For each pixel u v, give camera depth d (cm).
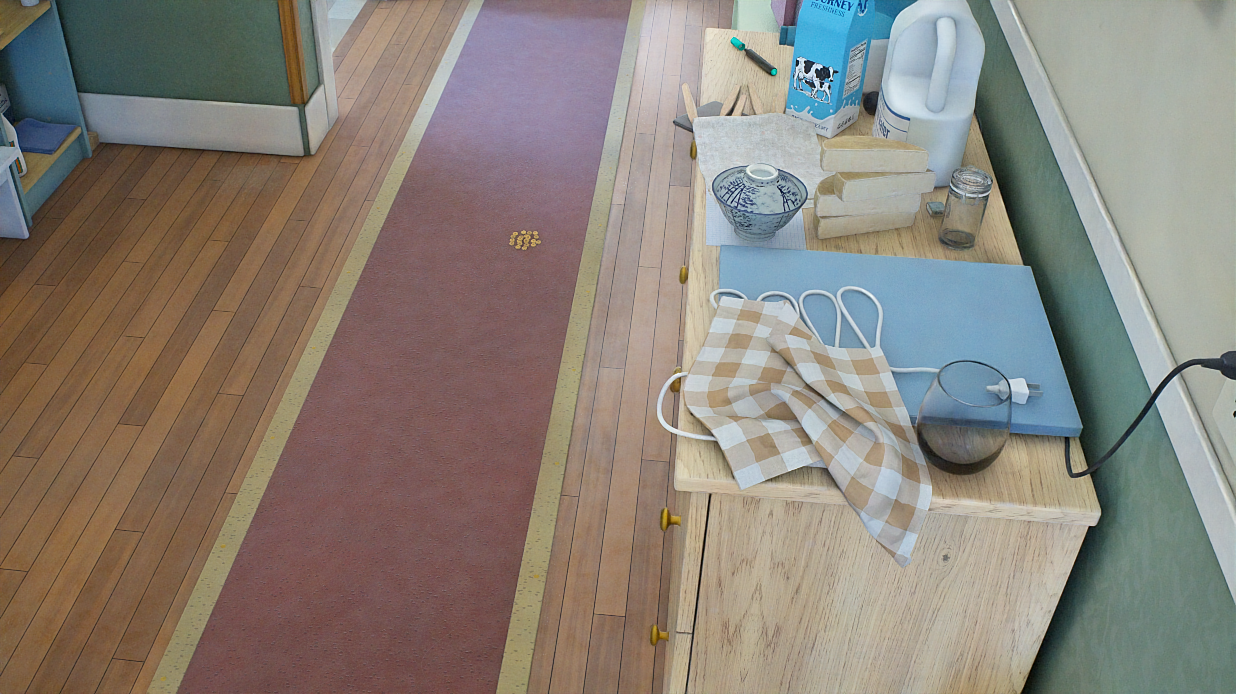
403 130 351.8
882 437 118.3
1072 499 118.5
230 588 214.9
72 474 236.4
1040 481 120.3
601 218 316.9
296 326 276.6
